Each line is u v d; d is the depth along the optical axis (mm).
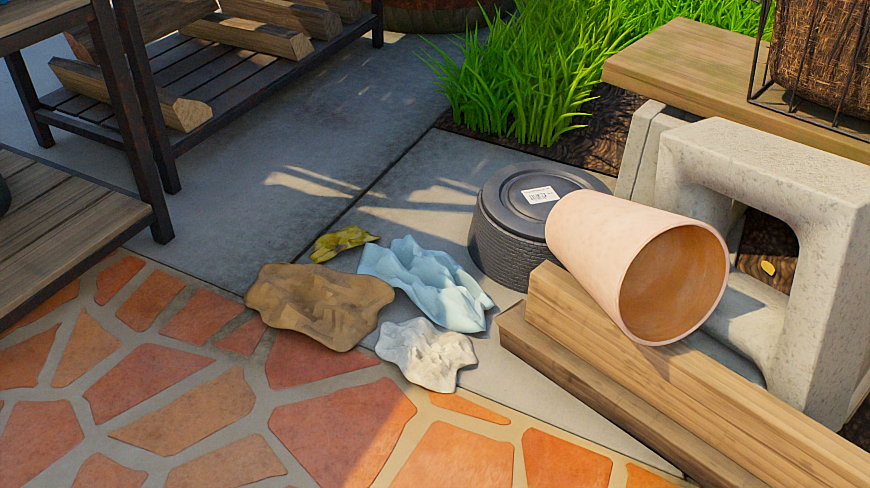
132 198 1044
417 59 1649
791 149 716
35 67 1561
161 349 918
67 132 1345
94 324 950
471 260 1078
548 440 823
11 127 1354
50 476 771
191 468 781
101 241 967
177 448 801
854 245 624
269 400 860
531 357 902
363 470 785
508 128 1402
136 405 848
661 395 796
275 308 967
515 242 984
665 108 1097
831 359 699
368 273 1023
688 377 753
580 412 856
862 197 612
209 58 1420
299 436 818
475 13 1759
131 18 996
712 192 812
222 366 900
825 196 623
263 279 1001
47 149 1295
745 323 763
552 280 856
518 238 982
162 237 1076
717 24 1607
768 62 1010
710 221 833
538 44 1438
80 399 853
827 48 917
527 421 845
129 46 1019
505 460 801
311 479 776
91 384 872
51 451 794
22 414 832
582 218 808
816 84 954
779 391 737
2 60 1584
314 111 1437
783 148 720
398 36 1754
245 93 1304
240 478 773
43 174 1087
